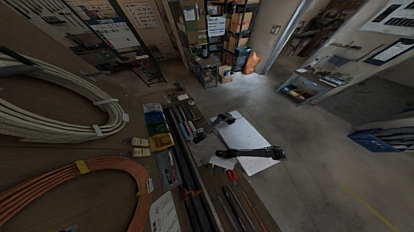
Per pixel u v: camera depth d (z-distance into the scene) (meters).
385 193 1.239
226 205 0.637
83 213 0.234
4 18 0.303
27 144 0.216
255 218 0.596
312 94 2.101
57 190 0.218
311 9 4.319
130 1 2.416
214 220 0.597
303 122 1.931
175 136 0.955
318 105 2.196
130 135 0.527
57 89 0.329
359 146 1.610
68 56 0.442
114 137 0.429
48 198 0.203
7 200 0.148
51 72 0.284
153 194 0.452
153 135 0.719
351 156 1.520
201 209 0.620
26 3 1.977
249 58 2.689
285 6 1.755
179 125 0.988
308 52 3.619
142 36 3.081
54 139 0.232
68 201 0.224
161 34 3.207
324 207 1.178
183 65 3.638
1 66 0.199
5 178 0.175
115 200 0.306
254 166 0.756
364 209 1.157
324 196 1.240
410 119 1.289
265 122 1.960
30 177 0.197
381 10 1.071
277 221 1.119
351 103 2.201
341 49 1.474
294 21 1.820
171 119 1.047
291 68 3.250
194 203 0.622
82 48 2.690
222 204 0.623
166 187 0.554
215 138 0.929
